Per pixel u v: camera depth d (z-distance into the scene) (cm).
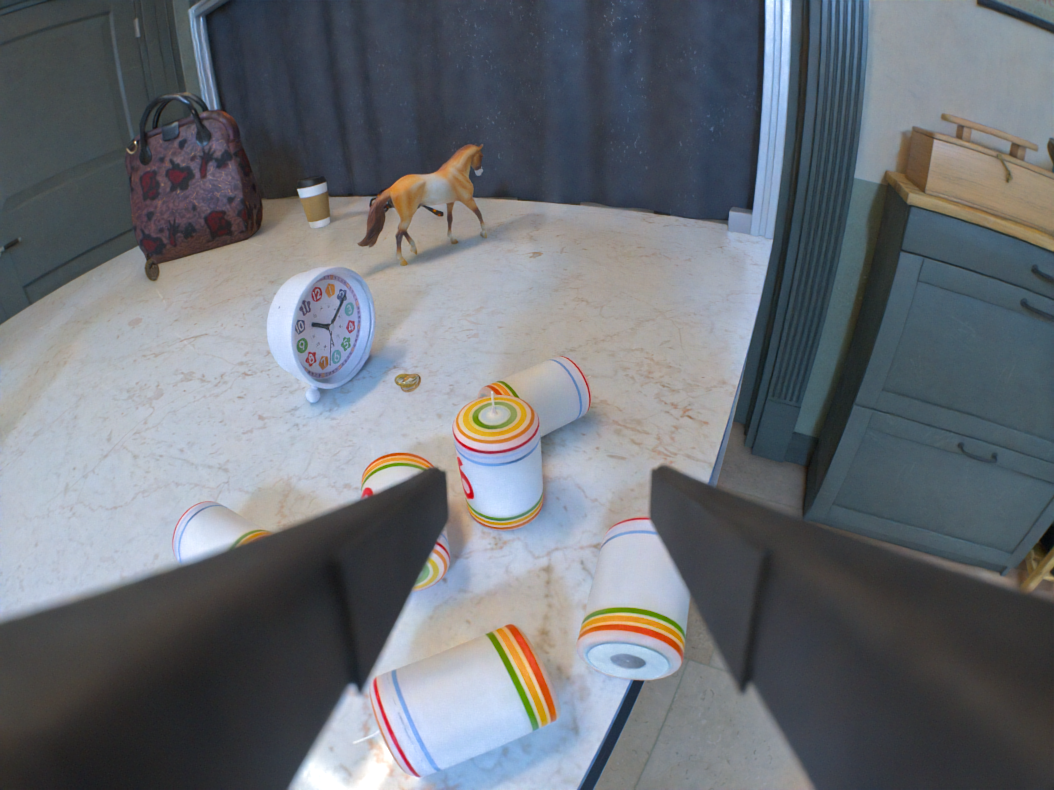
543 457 36.1
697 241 73.2
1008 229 64.8
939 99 78.1
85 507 32.7
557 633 24.8
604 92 78.7
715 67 67.1
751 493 146.2
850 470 115.6
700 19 62.7
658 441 36.7
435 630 25.2
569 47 76.4
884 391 99.7
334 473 35.8
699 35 64.4
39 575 26.3
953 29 65.9
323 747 19.5
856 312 119.8
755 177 76.5
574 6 71.5
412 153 107.0
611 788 82.4
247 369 49.6
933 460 100.7
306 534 5.3
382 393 44.0
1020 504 90.2
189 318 63.8
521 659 18.8
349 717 21.0
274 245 89.4
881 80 83.9
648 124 79.6
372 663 5.5
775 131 65.0
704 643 108.1
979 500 97.4
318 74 104.2
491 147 95.8
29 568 26.7
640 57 72.9
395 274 68.0
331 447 38.3
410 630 25.2
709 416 38.6
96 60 126.0
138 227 87.3
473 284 62.7
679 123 75.2
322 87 106.4
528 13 74.8
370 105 102.2
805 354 132.4
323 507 33.0
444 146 99.7
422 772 16.6
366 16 87.8
